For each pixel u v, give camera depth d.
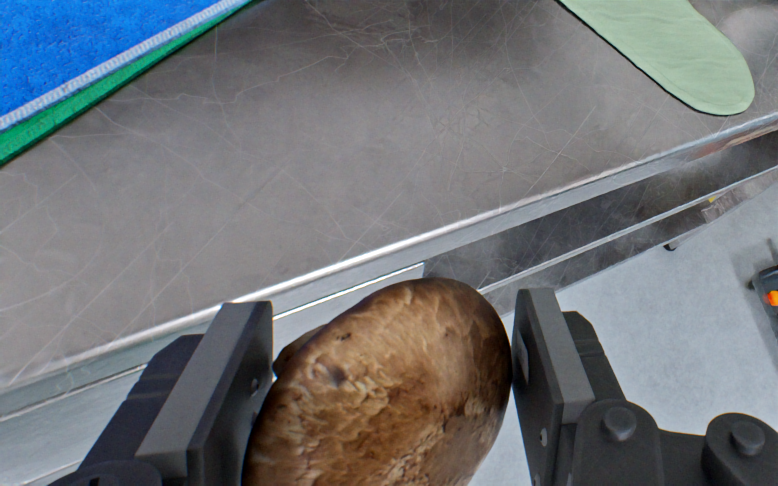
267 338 0.102
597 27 0.314
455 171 0.251
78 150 0.203
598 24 0.315
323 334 0.092
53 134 0.202
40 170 0.197
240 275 0.205
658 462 0.079
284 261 0.212
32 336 0.178
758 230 1.402
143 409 0.080
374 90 0.253
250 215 0.215
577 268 0.980
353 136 0.241
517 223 0.279
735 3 0.369
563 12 0.312
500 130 0.268
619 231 0.655
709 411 1.163
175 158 0.213
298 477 0.085
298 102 0.239
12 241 0.186
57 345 0.179
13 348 0.175
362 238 0.226
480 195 0.251
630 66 0.314
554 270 0.964
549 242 0.618
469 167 0.255
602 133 0.288
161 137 0.215
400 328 0.094
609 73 0.306
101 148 0.206
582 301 1.162
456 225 0.243
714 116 0.321
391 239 0.230
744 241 1.373
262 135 0.228
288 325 0.254
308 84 0.244
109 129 0.209
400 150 0.246
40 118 0.201
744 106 0.330
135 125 0.213
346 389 0.088
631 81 0.310
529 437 0.103
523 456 1.005
